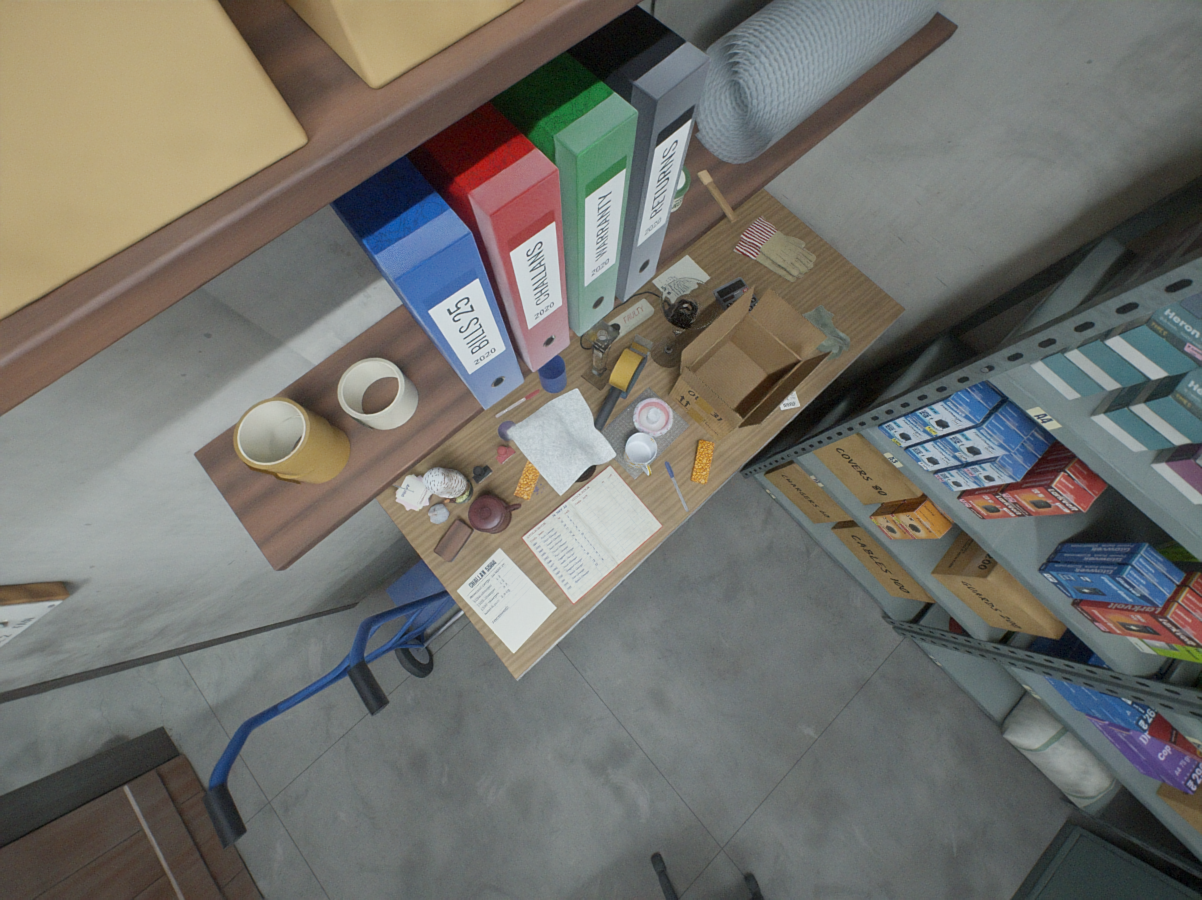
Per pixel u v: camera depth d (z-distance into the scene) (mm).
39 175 143
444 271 333
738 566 1832
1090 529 1051
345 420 595
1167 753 1174
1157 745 1178
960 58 827
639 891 1556
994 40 779
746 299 1003
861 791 1640
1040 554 1035
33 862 1146
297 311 530
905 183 1039
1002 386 763
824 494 1552
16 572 535
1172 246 709
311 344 584
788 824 1611
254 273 458
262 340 527
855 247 1245
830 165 1146
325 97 196
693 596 1801
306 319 548
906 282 1199
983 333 1131
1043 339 663
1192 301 605
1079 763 1452
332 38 189
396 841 1583
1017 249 957
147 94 145
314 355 602
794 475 1620
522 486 1084
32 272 160
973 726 1698
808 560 1842
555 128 344
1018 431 873
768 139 703
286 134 179
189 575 796
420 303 344
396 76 196
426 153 343
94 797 1353
